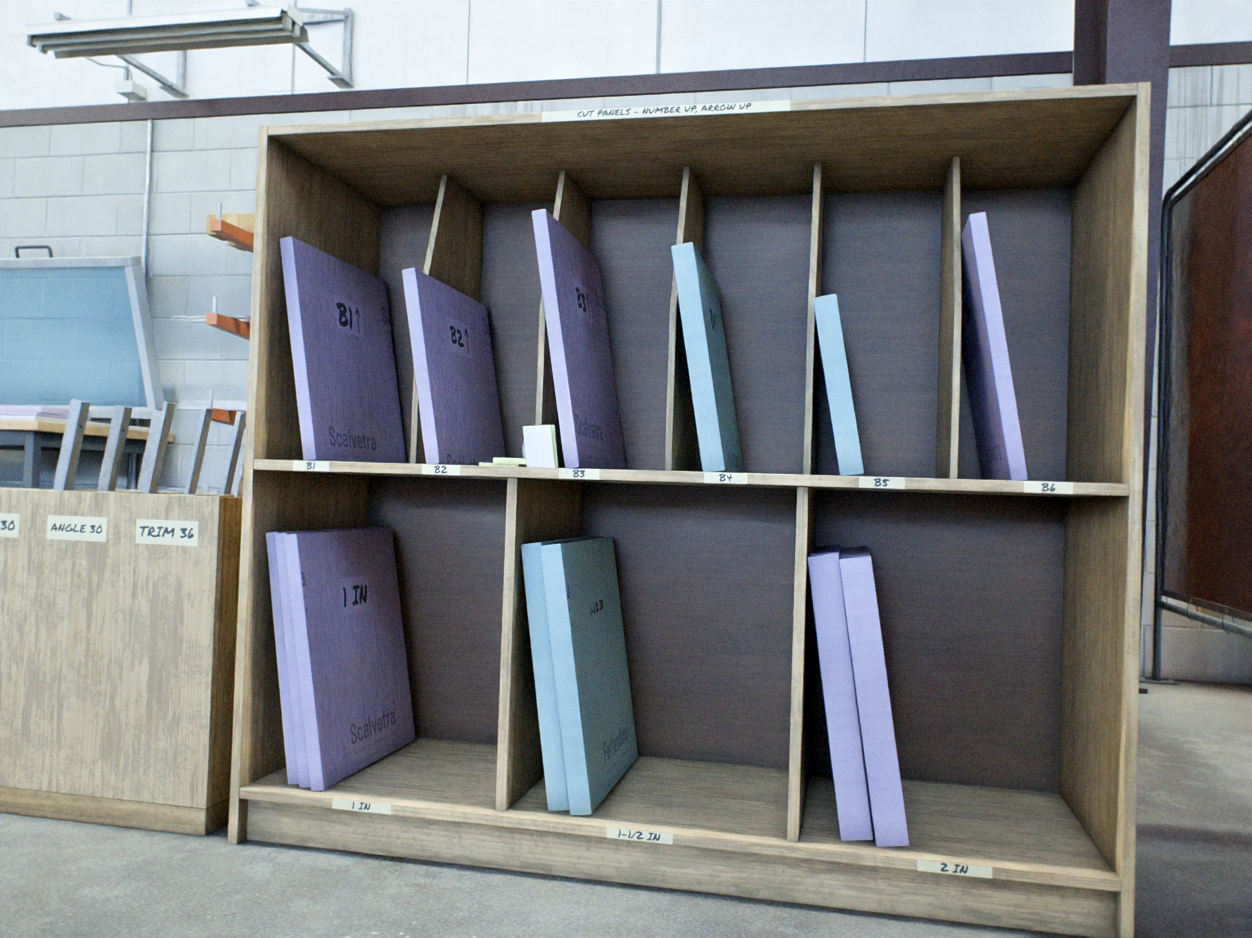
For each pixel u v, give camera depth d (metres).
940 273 2.068
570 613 1.776
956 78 4.226
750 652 2.126
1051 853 1.641
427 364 1.866
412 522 2.294
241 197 4.908
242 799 1.855
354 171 2.077
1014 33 4.351
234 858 1.774
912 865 1.596
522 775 1.847
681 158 1.930
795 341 2.127
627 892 1.681
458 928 1.522
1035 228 2.035
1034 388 2.025
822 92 4.340
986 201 2.056
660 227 2.196
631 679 2.177
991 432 1.792
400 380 2.311
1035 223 2.035
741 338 2.151
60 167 5.130
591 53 4.729
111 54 4.503
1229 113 4.004
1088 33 4.112
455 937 1.491
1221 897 1.745
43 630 1.964
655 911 1.608
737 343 2.153
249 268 4.888
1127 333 1.583
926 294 2.075
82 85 5.320
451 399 1.958
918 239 2.082
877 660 1.653
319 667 1.880
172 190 4.991
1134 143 1.573
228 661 1.935
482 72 4.855
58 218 5.124
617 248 2.215
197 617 1.895
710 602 2.147
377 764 2.033
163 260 4.989
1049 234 2.029
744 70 4.409
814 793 1.932
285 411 1.961
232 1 5.131
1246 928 1.618
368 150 1.944
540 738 1.951
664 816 1.764
